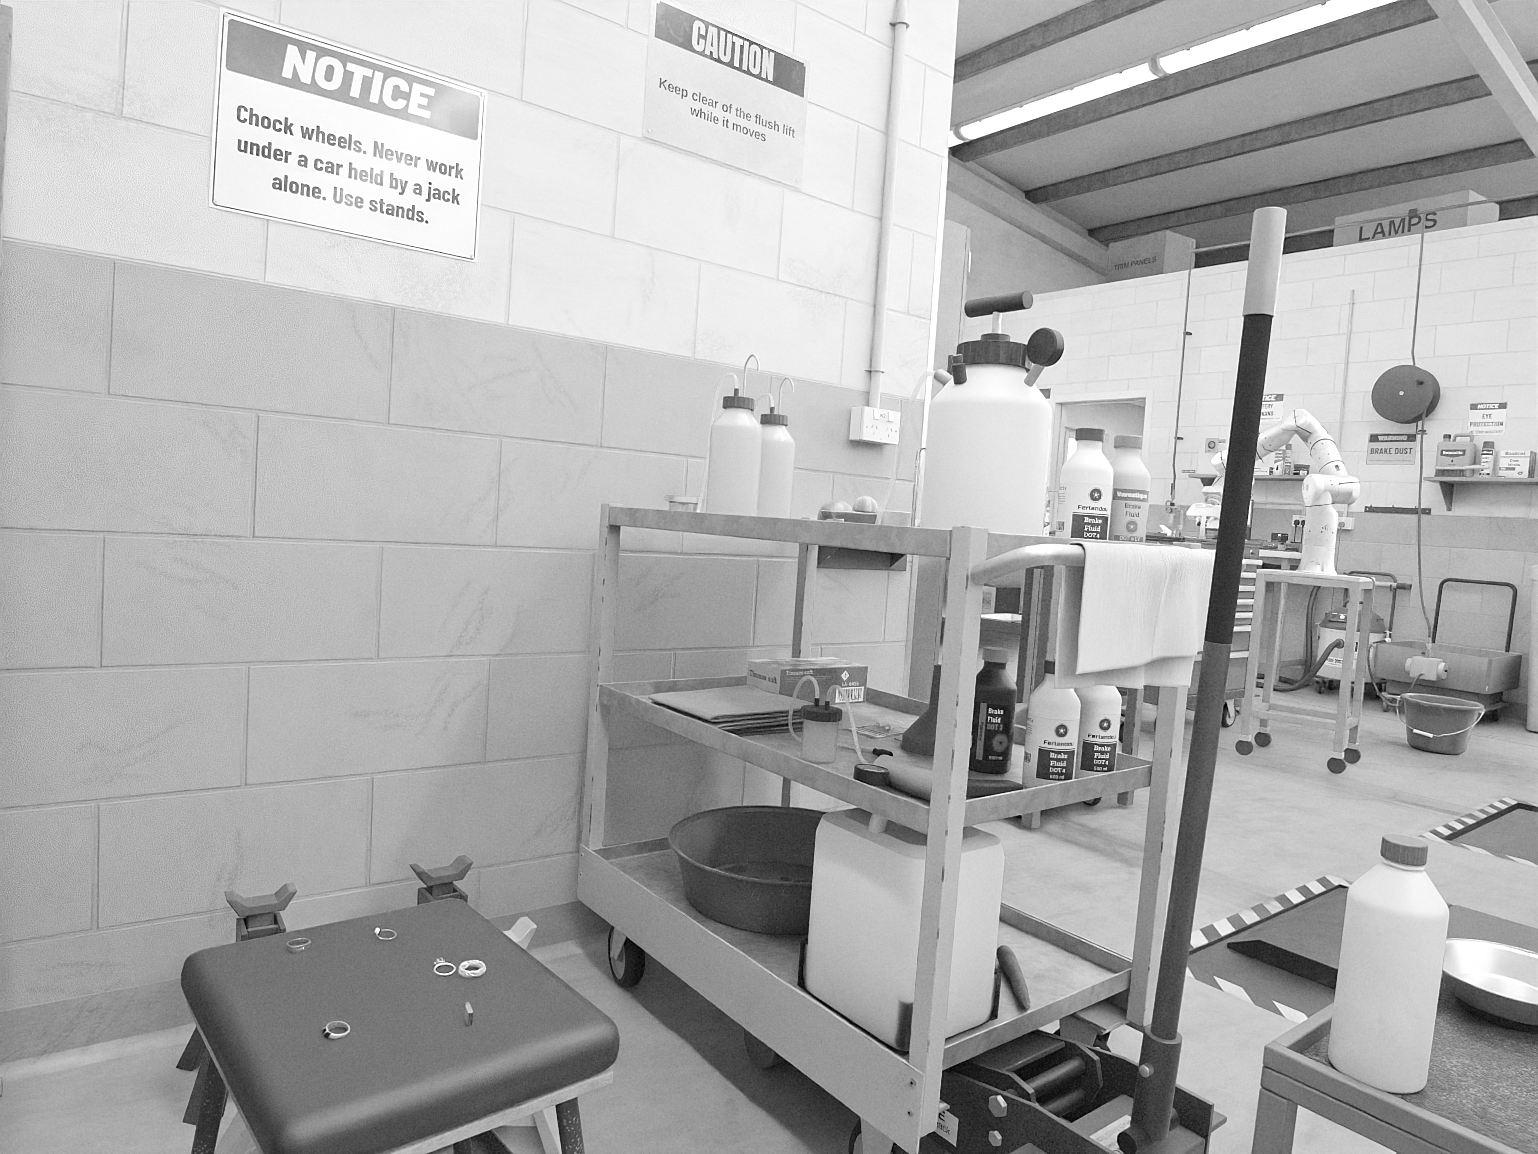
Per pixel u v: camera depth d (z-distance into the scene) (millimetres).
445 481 1696
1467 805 3541
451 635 1727
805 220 2130
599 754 1818
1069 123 9074
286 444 1534
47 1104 1313
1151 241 8100
